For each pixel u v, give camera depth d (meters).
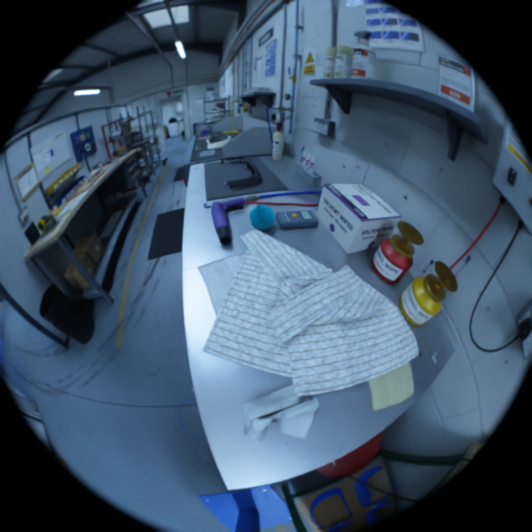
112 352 0.980
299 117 0.919
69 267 0.990
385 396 0.241
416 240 0.351
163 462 0.500
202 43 2.413
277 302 0.391
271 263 0.459
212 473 0.519
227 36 1.973
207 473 0.513
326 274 0.422
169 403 0.831
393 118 0.368
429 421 0.296
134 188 2.589
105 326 1.111
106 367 0.882
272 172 0.875
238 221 0.586
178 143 5.744
